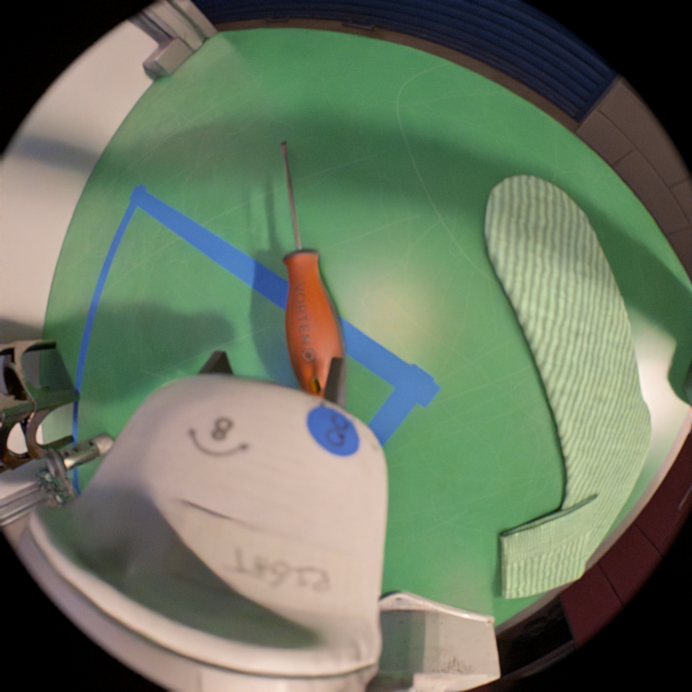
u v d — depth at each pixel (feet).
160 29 0.326
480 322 0.439
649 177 1.478
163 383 0.580
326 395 0.248
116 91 0.448
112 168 0.591
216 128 0.504
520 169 0.392
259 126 0.483
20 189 0.345
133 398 0.612
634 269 0.349
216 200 0.515
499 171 0.402
